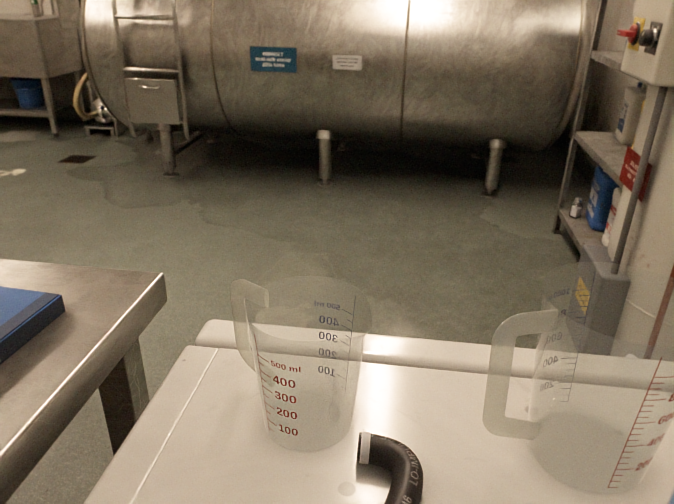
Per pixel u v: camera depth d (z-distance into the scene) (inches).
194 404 20.53
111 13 122.73
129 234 113.46
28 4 184.04
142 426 19.47
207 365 22.61
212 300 91.07
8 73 170.74
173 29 118.98
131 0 122.33
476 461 18.34
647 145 48.99
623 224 52.64
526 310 90.12
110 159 158.83
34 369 19.06
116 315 22.18
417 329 84.66
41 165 152.80
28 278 24.71
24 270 25.36
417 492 16.25
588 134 106.72
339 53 118.33
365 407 20.56
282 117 131.41
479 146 137.57
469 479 17.67
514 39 113.18
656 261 50.70
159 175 146.99
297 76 121.81
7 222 117.73
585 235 103.74
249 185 141.28
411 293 94.31
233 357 23.10
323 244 110.94
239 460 18.19
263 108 129.32
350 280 97.96
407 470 16.77
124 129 186.60
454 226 120.27
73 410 19.02
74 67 182.69
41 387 18.25
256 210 126.33
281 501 16.80
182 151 167.29
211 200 131.40
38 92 180.63
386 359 23.66
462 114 123.21
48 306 21.34
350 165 157.89
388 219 123.06
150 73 126.07
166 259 103.83
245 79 123.90
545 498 17.07
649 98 51.40
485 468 18.08
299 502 16.78
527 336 83.53
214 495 16.95
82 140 176.28
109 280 24.69
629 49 51.14
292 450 18.62
